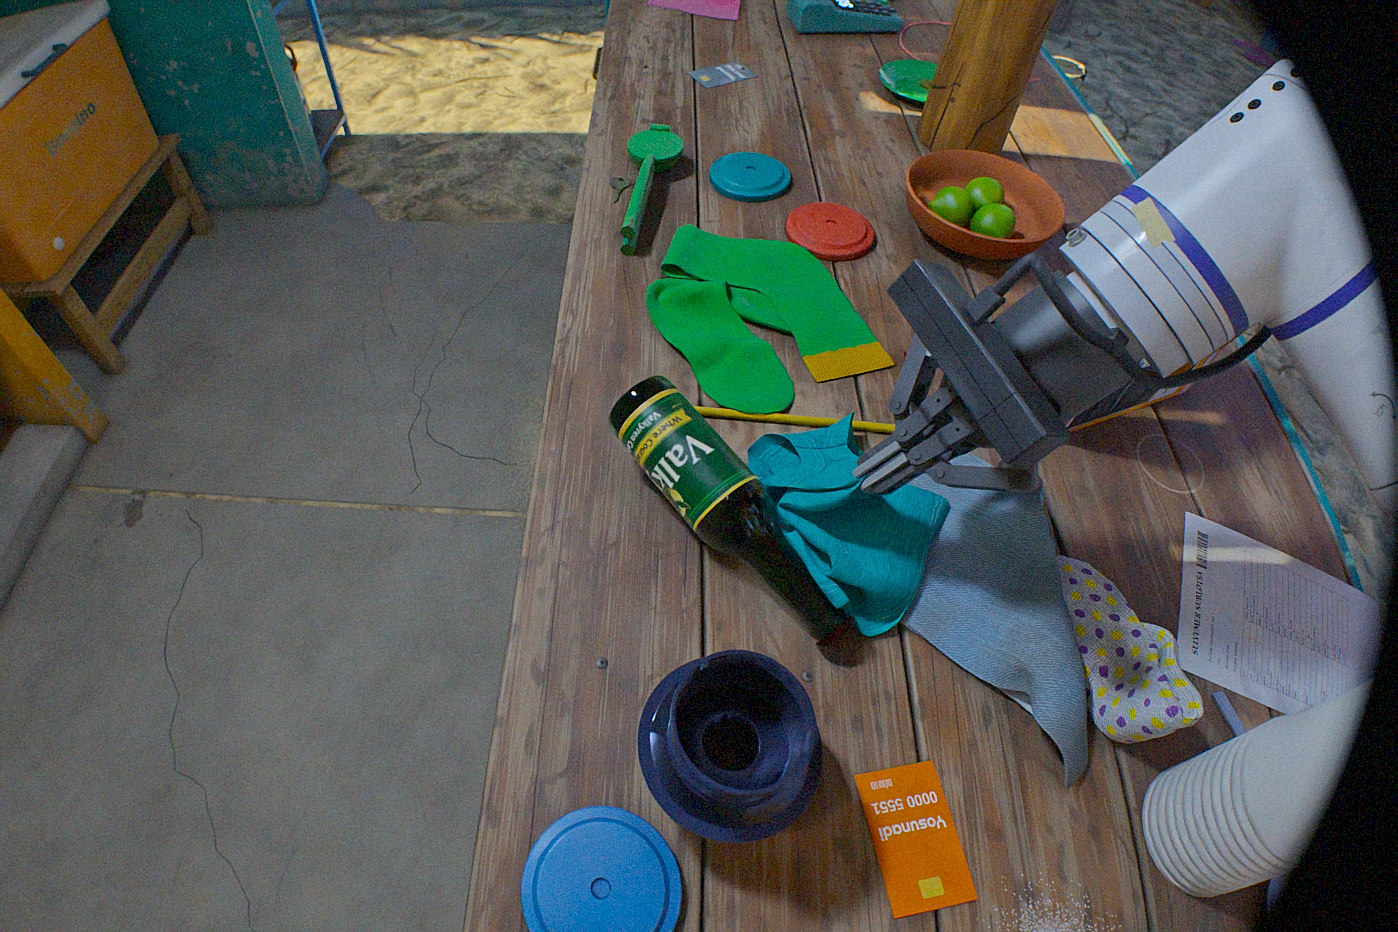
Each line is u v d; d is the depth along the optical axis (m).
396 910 1.157
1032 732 0.441
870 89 0.937
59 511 1.667
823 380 0.622
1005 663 0.451
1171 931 0.361
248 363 1.936
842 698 0.462
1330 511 0.522
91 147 1.747
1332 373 0.291
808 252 0.719
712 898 0.397
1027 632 0.451
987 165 0.752
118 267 2.237
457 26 3.214
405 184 2.416
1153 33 3.194
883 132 0.869
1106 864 0.390
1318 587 0.482
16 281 1.672
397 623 1.470
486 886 0.405
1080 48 3.020
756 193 0.779
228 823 1.243
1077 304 0.356
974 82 0.753
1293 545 0.507
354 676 1.406
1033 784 0.422
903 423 0.447
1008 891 0.387
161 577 1.551
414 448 1.739
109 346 1.888
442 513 1.626
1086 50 3.005
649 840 0.408
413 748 1.320
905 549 0.498
